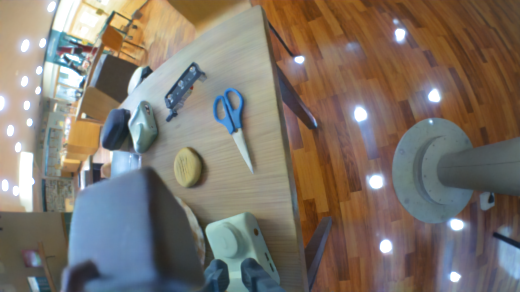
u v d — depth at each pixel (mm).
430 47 700
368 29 866
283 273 208
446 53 653
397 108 789
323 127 940
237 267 196
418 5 711
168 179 311
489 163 245
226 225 206
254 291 142
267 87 243
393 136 791
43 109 4150
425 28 706
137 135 315
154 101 366
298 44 1043
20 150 1557
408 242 697
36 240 397
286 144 234
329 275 837
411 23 746
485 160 264
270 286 130
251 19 273
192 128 294
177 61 348
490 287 337
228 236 199
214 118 275
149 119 331
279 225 217
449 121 626
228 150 258
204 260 240
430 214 635
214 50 298
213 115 277
